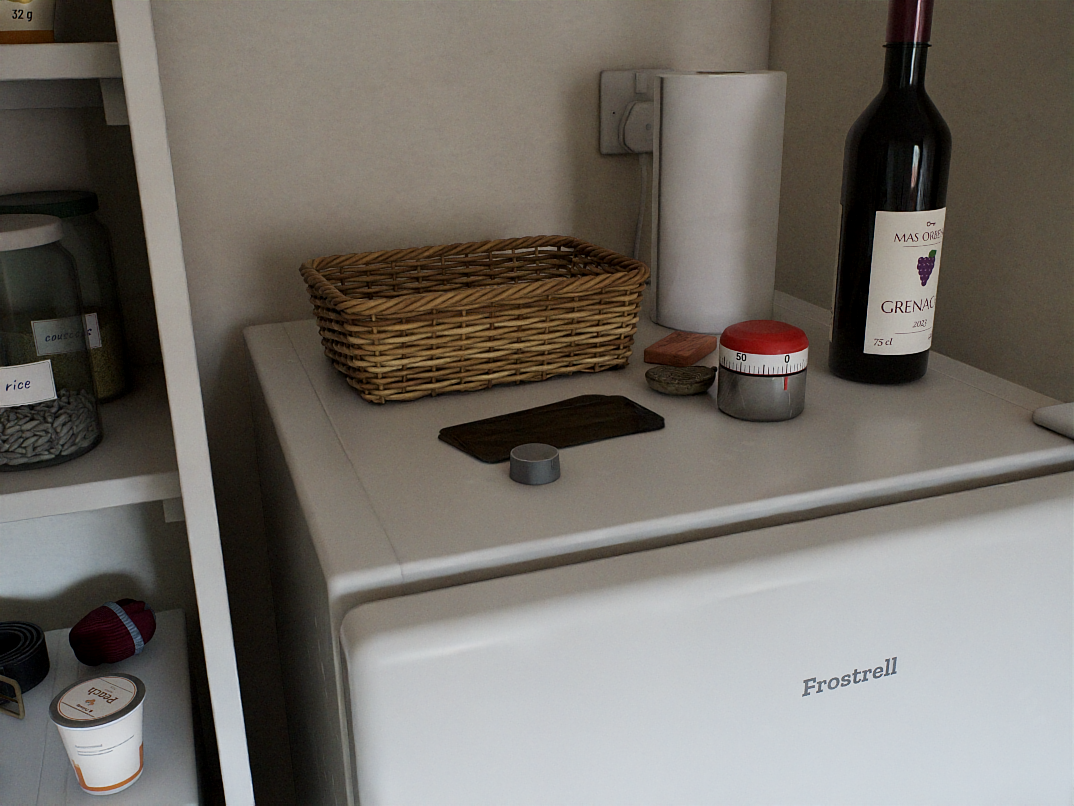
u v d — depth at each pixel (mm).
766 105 892
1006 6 830
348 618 510
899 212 757
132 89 533
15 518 745
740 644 552
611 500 616
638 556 558
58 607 1080
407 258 917
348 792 579
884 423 728
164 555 1101
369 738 496
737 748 575
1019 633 623
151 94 537
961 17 877
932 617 594
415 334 761
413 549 562
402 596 526
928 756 629
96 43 671
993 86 853
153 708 894
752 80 878
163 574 1107
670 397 788
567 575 540
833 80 1052
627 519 592
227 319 1048
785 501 616
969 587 597
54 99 920
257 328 997
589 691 528
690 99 890
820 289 1119
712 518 601
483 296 765
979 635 612
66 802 785
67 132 949
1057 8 784
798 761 594
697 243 926
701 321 947
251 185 1016
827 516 604
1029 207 834
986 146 869
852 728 600
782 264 1183
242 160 1006
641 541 589
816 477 642
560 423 737
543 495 624
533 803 538
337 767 615
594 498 619
